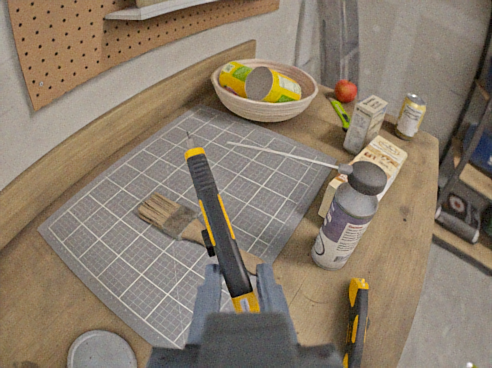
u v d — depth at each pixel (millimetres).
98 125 514
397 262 416
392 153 494
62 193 504
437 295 1247
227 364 78
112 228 451
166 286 388
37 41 318
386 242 444
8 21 267
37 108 380
